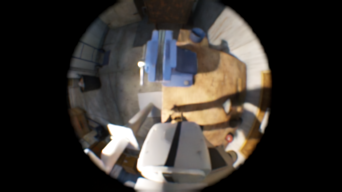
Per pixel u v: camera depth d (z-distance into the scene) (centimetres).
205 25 58.0
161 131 10.2
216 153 10.4
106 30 87.1
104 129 125.9
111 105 117.2
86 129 104.7
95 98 115.3
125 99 115.8
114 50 103.8
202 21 61.2
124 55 106.2
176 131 9.2
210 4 28.6
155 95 114.0
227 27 30.5
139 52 106.5
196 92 26.5
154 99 114.8
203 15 52.5
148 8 42.3
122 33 99.0
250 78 23.5
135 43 103.4
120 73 110.2
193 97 26.7
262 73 13.4
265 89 12.3
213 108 27.4
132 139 31.7
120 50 104.5
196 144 6.2
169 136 8.6
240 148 19.5
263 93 13.7
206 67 25.4
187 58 18.0
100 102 116.5
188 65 18.2
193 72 18.6
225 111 26.6
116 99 115.8
